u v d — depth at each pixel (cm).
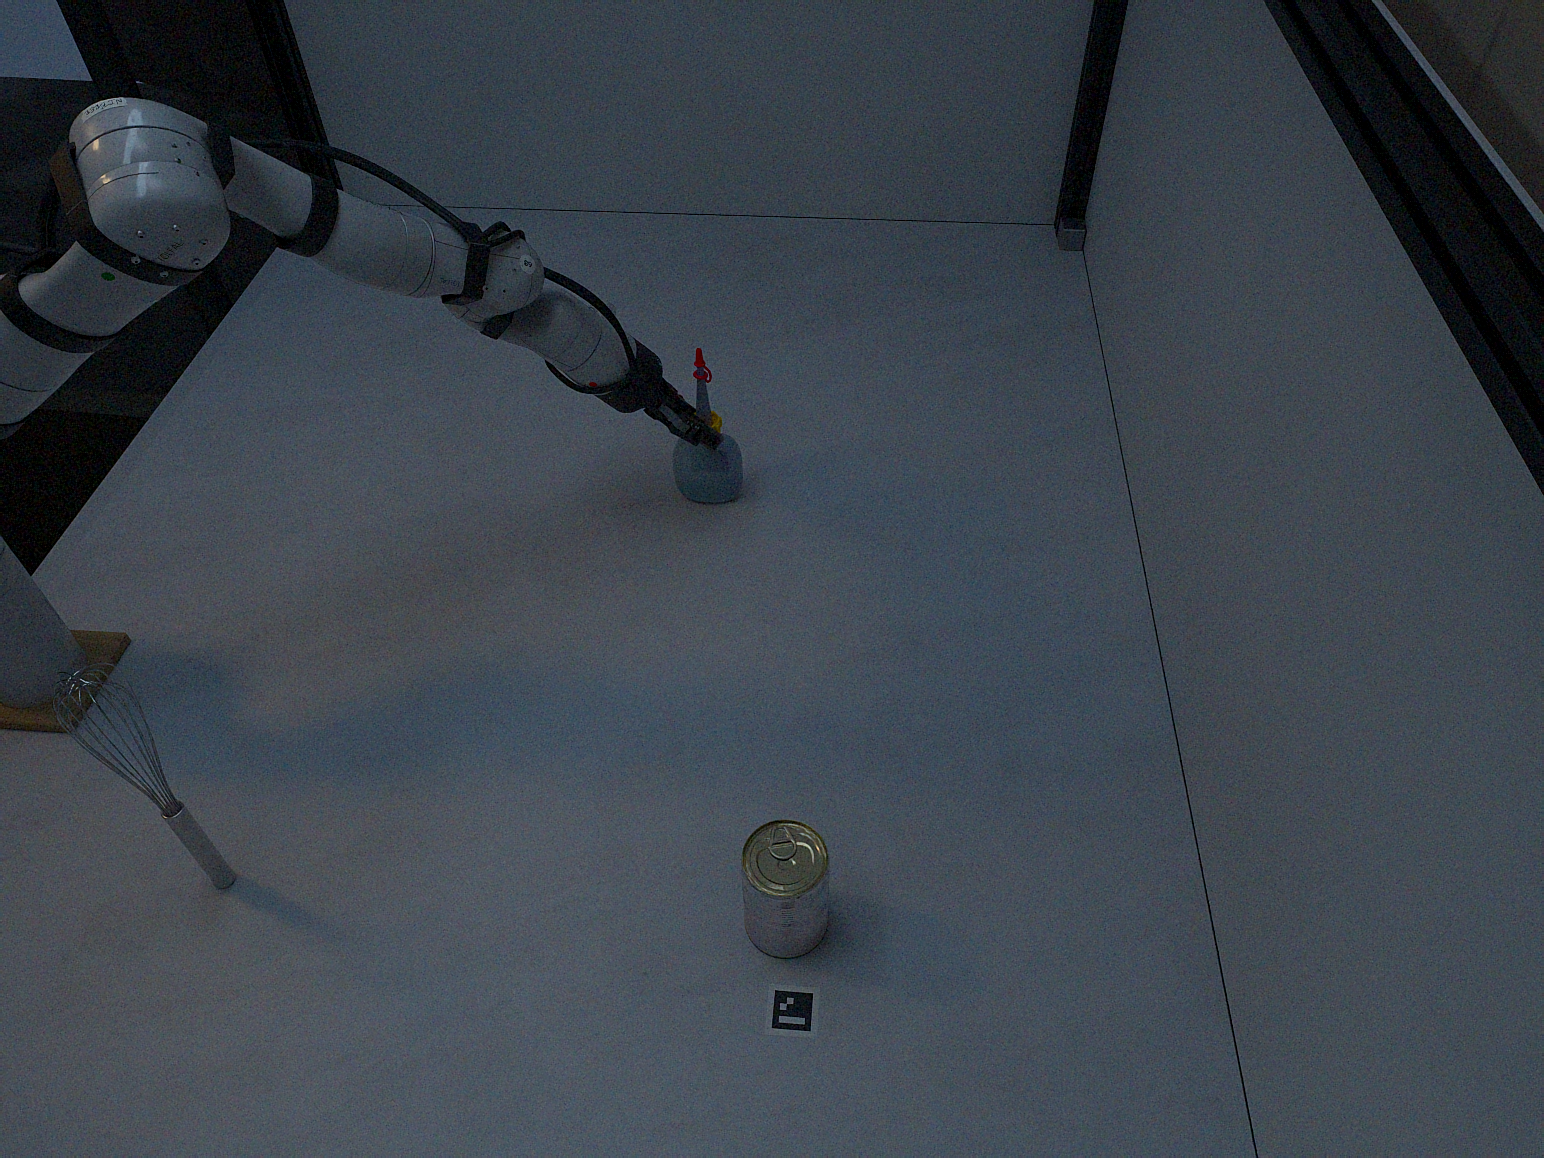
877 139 175.3
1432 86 67.2
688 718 116.0
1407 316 69.5
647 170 182.3
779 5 162.1
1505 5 81.1
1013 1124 88.4
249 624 125.7
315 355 161.0
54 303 81.8
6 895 103.3
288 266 177.7
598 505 138.4
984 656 121.1
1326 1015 75.8
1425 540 65.9
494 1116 89.4
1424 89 67.0
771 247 179.6
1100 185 166.7
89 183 77.2
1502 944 56.2
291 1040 93.7
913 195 181.5
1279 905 84.8
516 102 175.9
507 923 100.7
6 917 101.7
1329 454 80.0
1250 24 102.2
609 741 114.1
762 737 114.2
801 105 172.4
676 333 163.5
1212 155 111.7
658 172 182.4
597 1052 92.7
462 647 123.0
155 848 106.4
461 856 105.4
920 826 106.9
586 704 117.4
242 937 100.1
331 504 139.2
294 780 111.4
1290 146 90.7
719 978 96.9
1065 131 171.9
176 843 106.7
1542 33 75.7
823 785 110.2
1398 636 68.5
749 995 95.8
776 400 152.3
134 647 123.7
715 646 122.6
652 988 96.4
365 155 184.5
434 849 105.9
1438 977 62.0
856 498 138.6
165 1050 93.3
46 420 471.7
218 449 146.9
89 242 77.8
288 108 175.6
